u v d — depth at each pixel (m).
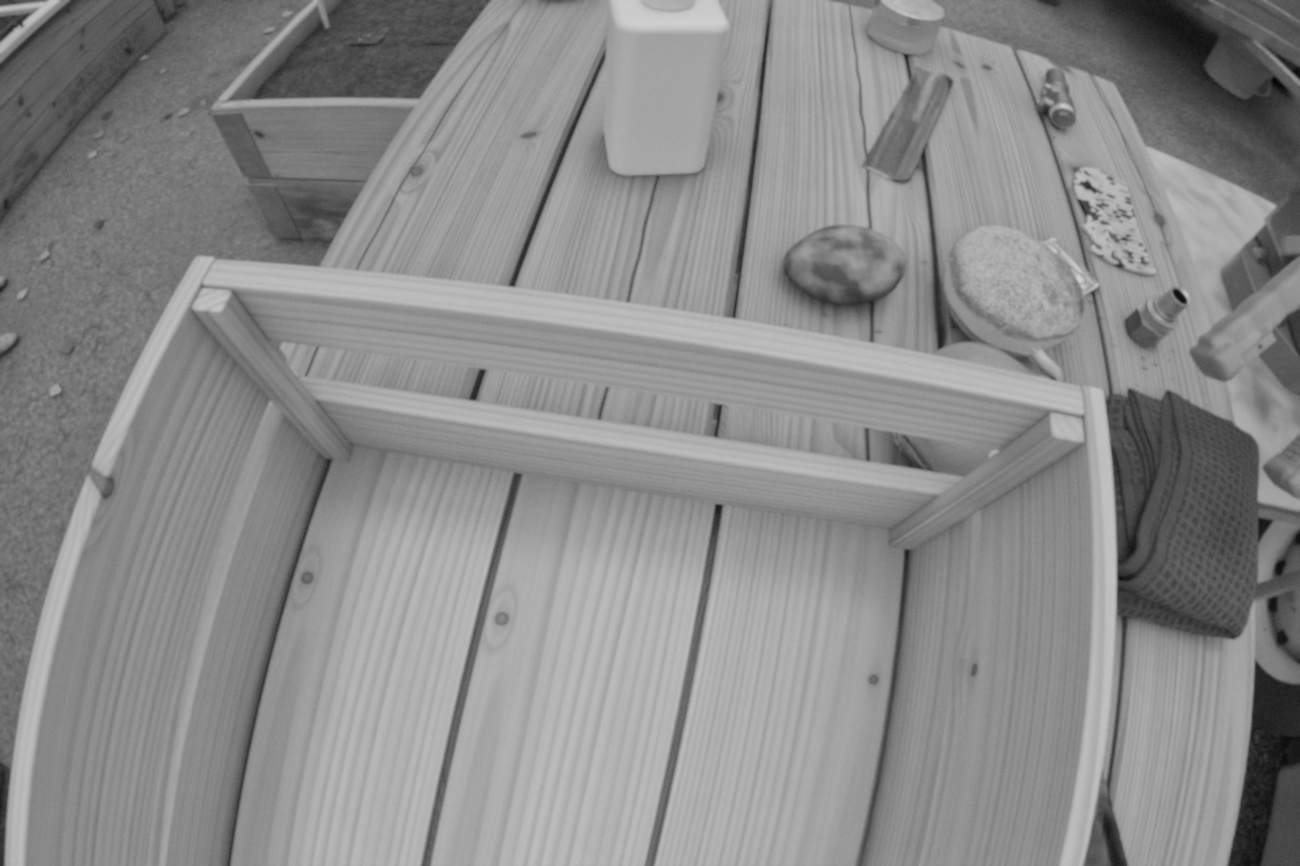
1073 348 0.409
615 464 0.317
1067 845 0.150
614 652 0.317
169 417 0.214
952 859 0.205
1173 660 0.325
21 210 1.436
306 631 0.313
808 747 0.300
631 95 0.377
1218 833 0.276
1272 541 0.978
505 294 0.214
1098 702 0.167
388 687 0.304
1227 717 0.308
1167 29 2.180
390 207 0.433
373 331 0.232
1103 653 0.173
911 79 0.528
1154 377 0.404
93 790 0.173
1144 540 0.315
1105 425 0.205
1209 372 0.268
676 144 0.421
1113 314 0.423
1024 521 0.236
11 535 1.077
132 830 0.192
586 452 0.308
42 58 1.315
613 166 0.442
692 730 0.303
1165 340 0.418
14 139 1.356
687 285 0.413
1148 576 0.302
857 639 0.322
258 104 0.994
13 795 0.139
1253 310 0.249
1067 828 0.152
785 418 0.379
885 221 0.442
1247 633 0.331
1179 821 0.283
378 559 0.329
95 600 0.182
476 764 0.292
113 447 0.188
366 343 0.241
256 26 1.765
